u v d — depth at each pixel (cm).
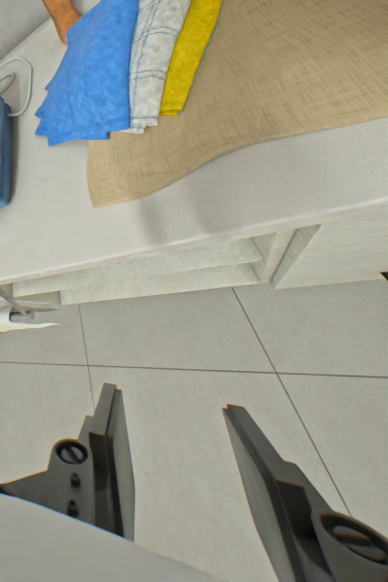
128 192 24.6
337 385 58.5
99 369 91.1
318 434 57.1
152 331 86.2
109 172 27.2
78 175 30.1
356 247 30.7
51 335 108.7
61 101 32.6
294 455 57.9
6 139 41.5
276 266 49.1
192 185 21.1
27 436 96.1
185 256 55.4
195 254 54.4
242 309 74.5
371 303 60.7
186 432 70.3
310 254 33.0
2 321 37.7
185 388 74.5
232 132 20.9
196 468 66.2
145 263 60.1
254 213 17.6
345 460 53.7
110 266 65.2
